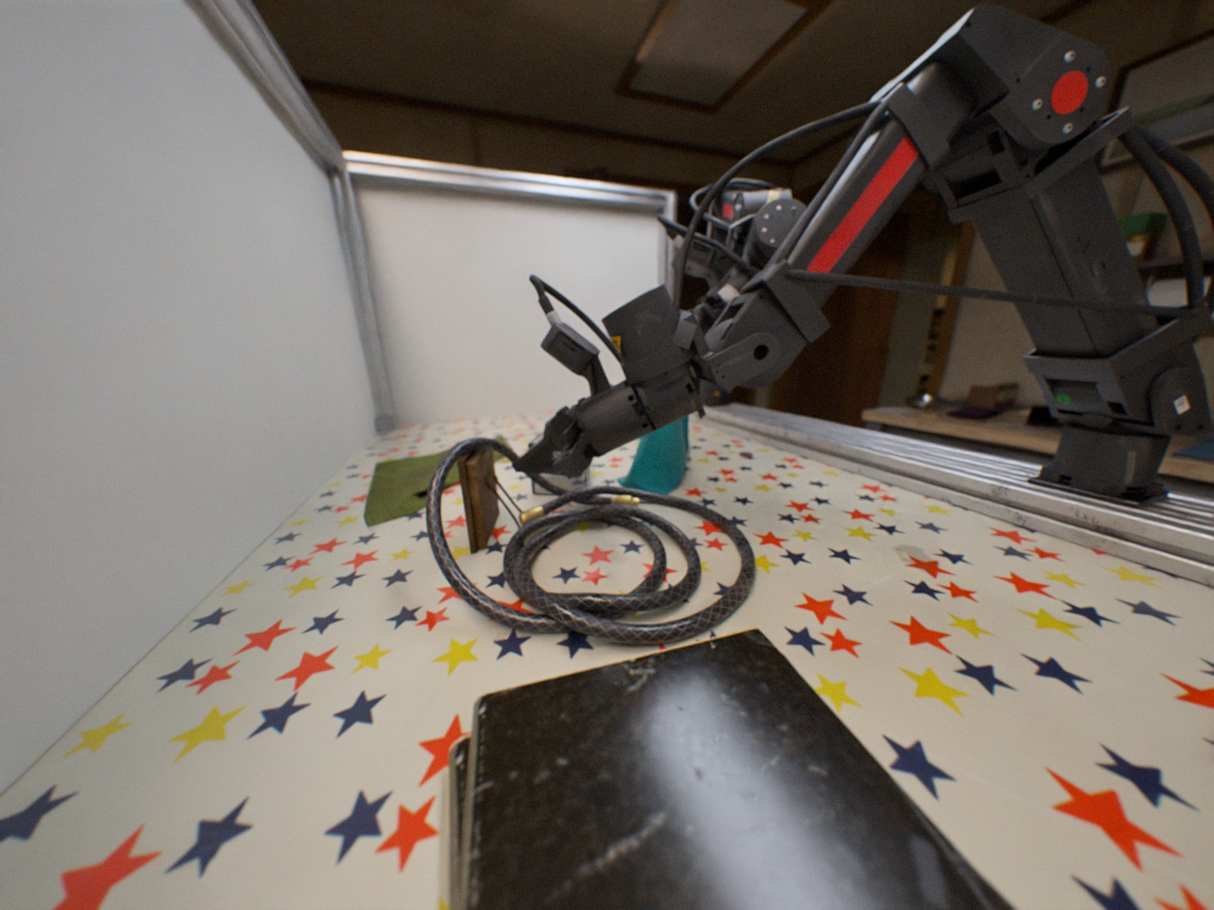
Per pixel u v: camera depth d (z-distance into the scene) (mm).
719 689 193
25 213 214
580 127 2032
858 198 268
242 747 191
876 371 3154
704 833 137
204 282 359
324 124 682
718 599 272
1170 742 178
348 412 729
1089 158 264
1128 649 230
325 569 345
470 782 156
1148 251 1227
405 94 1730
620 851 133
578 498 442
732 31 1435
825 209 273
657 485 488
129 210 285
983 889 120
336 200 807
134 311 277
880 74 1708
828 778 152
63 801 170
